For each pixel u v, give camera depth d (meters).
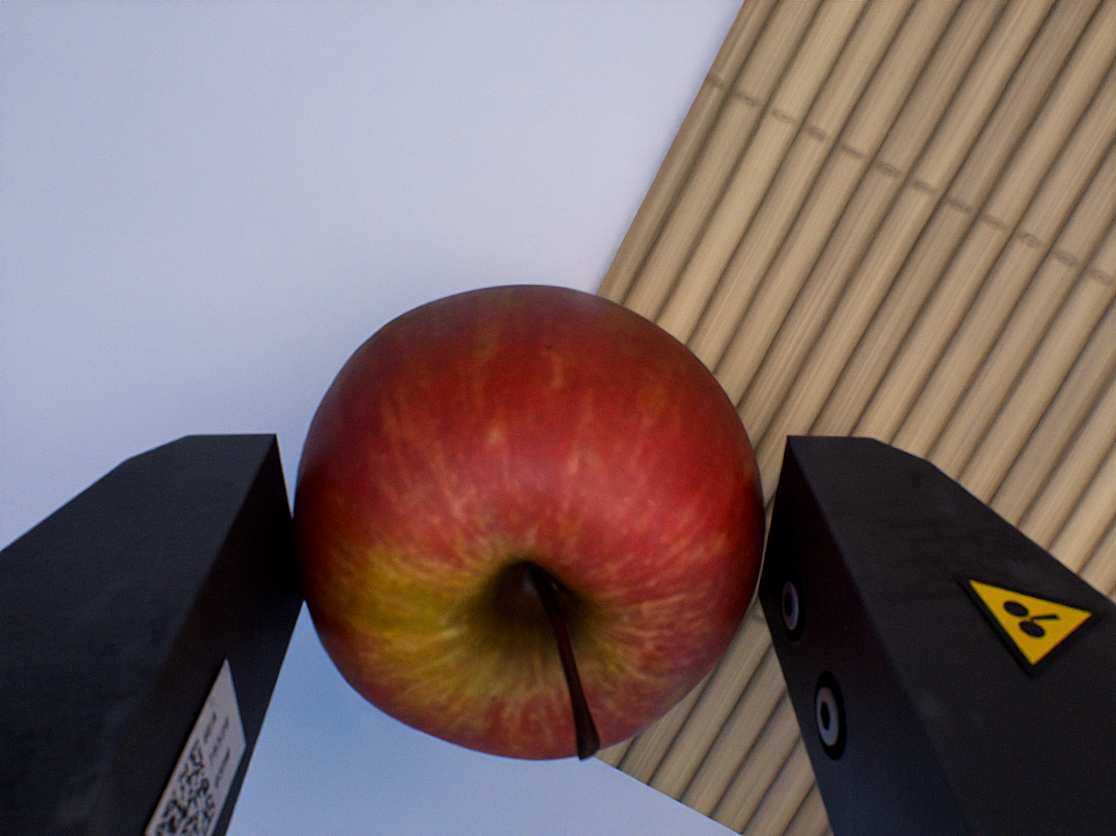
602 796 0.159
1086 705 0.067
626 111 0.142
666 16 0.140
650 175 0.143
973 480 0.141
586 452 0.085
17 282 0.157
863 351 0.140
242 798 0.166
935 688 0.068
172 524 0.083
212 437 0.097
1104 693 0.068
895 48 0.133
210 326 0.154
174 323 0.155
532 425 0.085
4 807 0.057
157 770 0.067
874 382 0.140
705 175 0.138
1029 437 0.139
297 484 0.099
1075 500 0.139
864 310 0.139
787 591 0.097
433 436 0.086
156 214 0.152
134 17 0.148
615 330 0.096
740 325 0.141
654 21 0.140
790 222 0.138
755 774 0.151
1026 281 0.136
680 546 0.088
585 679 0.094
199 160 0.150
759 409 0.142
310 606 0.098
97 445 0.159
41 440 0.160
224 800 0.081
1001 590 0.077
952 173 0.135
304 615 0.160
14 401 0.160
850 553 0.081
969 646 0.072
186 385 0.156
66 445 0.160
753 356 0.141
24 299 0.157
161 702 0.068
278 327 0.153
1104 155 0.132
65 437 0.160
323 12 0.145
